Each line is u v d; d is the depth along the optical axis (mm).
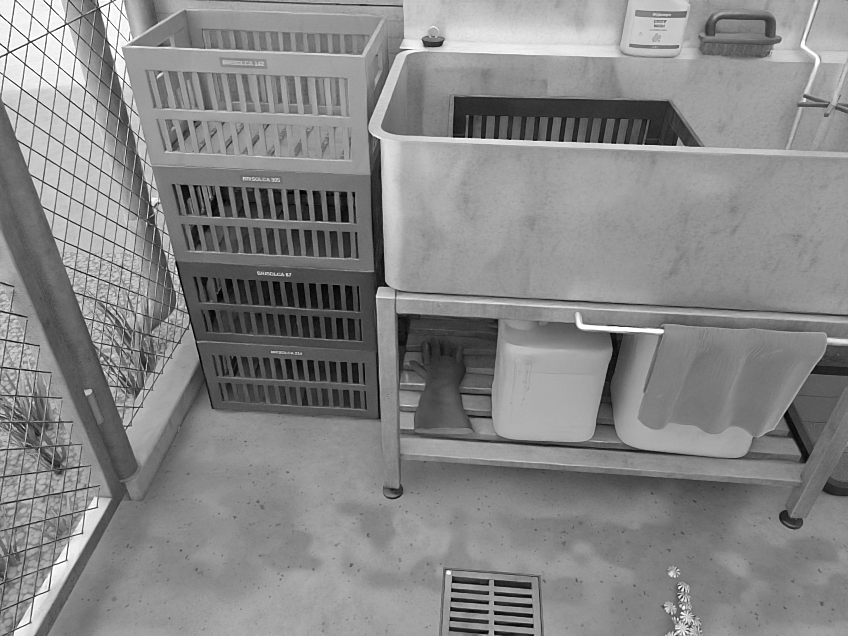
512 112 1369
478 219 1115
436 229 1132
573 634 1293
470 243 1143
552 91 1432
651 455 1482
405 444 1500
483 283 1190
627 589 1369
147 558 1415
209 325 1588
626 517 1508
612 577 1390
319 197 1685
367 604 1337
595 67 1396
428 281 1196
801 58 1381
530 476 1598
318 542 1448
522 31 1448
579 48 1430
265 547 1438
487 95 1355
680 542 1458
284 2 1471
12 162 1055
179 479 1581
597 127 1471
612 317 1196
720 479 1446
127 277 2264
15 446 1663
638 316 1191
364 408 1711
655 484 1583
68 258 2354
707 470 1450
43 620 1215
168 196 1385
